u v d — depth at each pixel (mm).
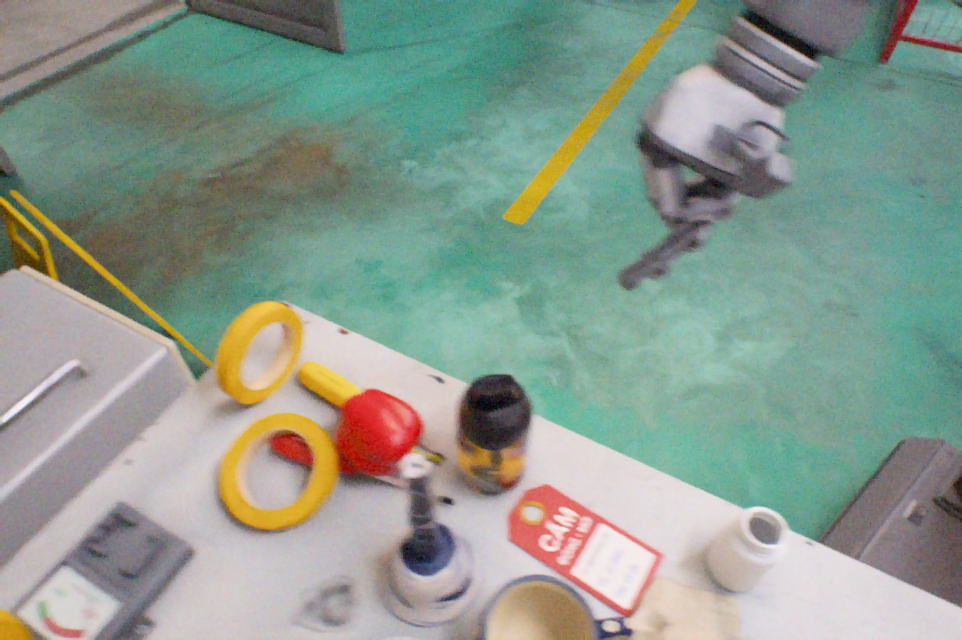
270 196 2292
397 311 1931
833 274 2061
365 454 601
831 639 551
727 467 1596
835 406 1722
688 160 416
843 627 558
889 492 1297
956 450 1338
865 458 1618
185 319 1900
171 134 2547
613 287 2010
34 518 812
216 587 574
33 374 875
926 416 1704
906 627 559
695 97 397
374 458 597
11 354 897
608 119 2659
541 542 603
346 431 609
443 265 2067
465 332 1879
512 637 542
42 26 3163
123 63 2925
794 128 2631
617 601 568
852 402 1731
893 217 2256
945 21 3326
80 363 854
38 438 809
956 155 2516
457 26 3219
